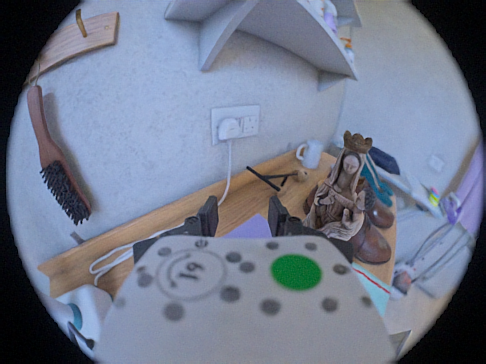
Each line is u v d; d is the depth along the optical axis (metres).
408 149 0.554
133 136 0.191
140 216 0.247
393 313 0.343
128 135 0.183
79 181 0.136
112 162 0.179
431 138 0.365
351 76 0.380
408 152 0.560
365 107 0.730
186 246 0.058
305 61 0.378
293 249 0.057
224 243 0.063
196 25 0.148
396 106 0.530
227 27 0.123
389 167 0.542
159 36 0.126
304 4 0.082
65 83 0.056
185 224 0.089
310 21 0.119
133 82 0.146
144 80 0.157
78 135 0.112
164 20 0.110
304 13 0.100
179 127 0.247
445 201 0.252
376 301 0.124
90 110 0.114
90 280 0.121
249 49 0.242
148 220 0.253
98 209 0.181
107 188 0.186
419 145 0.468
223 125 0.290
